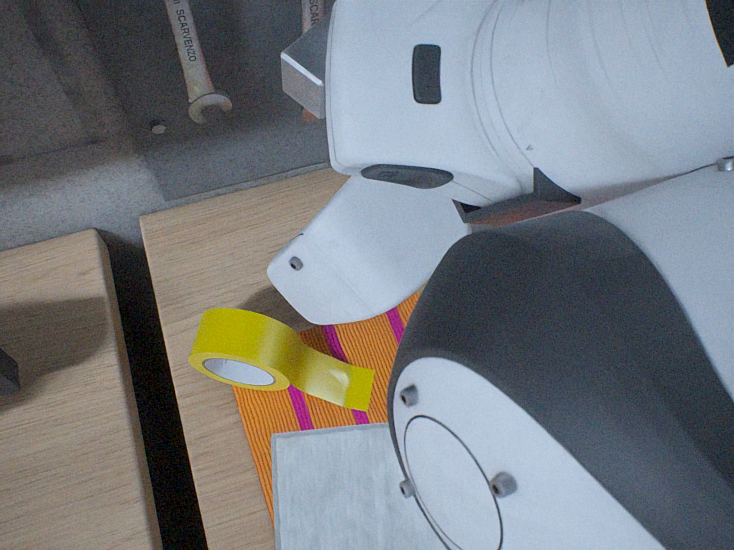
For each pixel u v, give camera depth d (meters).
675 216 0.164
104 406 0.609
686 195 0.174
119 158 0.612
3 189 0.601
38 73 0.508
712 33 0.167
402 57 0.250
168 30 0.495
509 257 0.153
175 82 0.539
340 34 0.252
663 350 0.131
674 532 0.120
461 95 0.252
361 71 0.248
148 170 0.638
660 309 0.138
